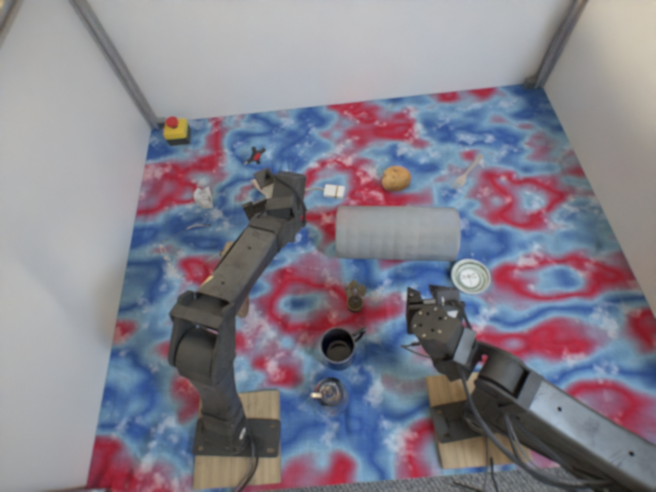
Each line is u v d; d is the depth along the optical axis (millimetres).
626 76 958
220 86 1252
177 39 1104
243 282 609
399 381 915
